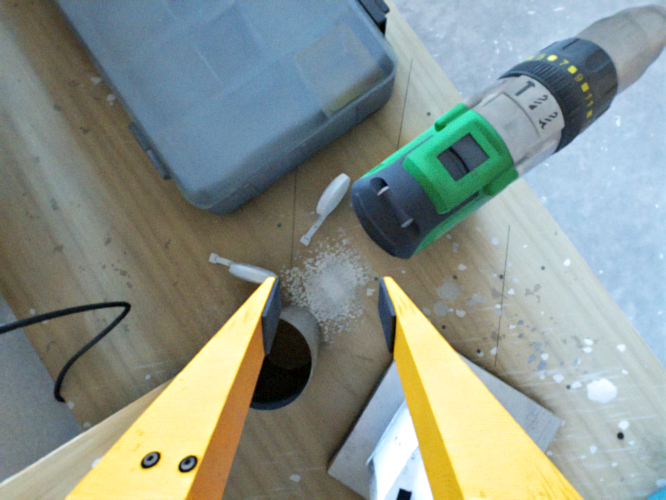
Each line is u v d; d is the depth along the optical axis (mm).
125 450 65
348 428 374
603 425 366
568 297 376
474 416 74
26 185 404
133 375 386
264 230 391
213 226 394
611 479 363
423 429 83
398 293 132
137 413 282
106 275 394
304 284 386
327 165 394
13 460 352
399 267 384
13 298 396
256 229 392
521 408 357
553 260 379
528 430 355
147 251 394
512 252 381
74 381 387
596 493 362
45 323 393
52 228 399
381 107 396
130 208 398
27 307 394
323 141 366
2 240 400
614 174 1235
